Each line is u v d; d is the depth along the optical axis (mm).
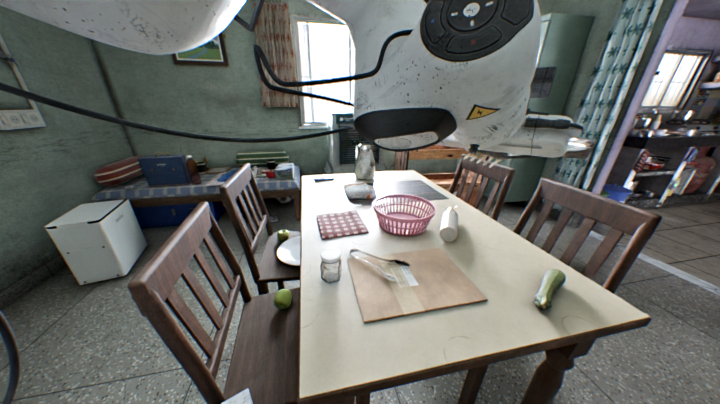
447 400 985
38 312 1382
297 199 2375
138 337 1239
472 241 765
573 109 2290
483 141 277
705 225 2429
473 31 155
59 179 1776
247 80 2499
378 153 2517
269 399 615
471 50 155
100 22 111
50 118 1746
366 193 1084
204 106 2511
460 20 159
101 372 1078
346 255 691
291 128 2777
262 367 689
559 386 636
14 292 1455
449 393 1009
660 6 1694
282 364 697
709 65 2958
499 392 1013
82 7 103
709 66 2964
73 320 1333
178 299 517
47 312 1382
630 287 1600
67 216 1523
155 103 2413
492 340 446
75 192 1890
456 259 676
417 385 1037
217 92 2485
